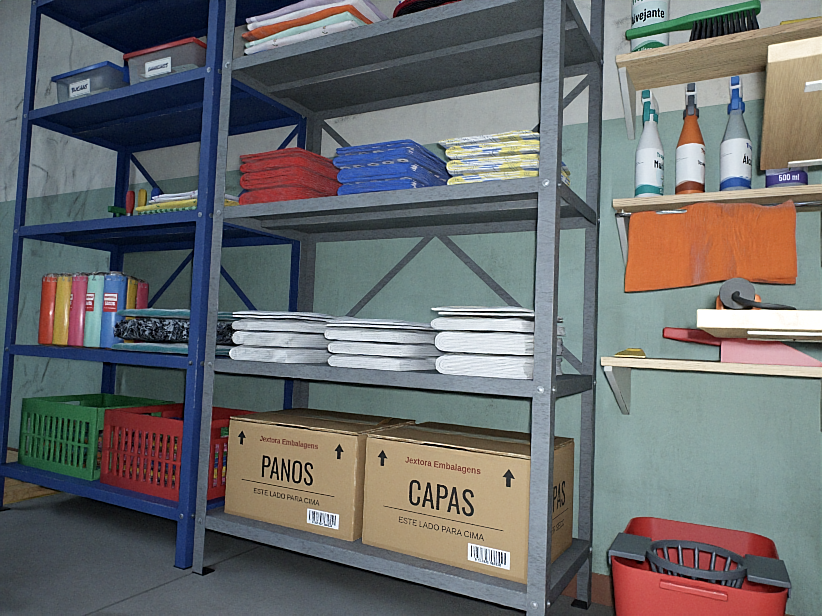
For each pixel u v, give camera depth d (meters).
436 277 1.757
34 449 2.016
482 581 1.199
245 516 1.554
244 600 1.414
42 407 2.010
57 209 2.682
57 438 1.960
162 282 2.319
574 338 1.555
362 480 1.437
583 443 1.504
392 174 1.401
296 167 1.517
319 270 1.962
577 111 1.592
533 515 1.151
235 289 2.110
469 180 1.297
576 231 1.571
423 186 1.433
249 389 2.070
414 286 1.790
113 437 1.881
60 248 2.650
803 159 0.882
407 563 1.280
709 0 1.457
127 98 1.933
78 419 1.914
